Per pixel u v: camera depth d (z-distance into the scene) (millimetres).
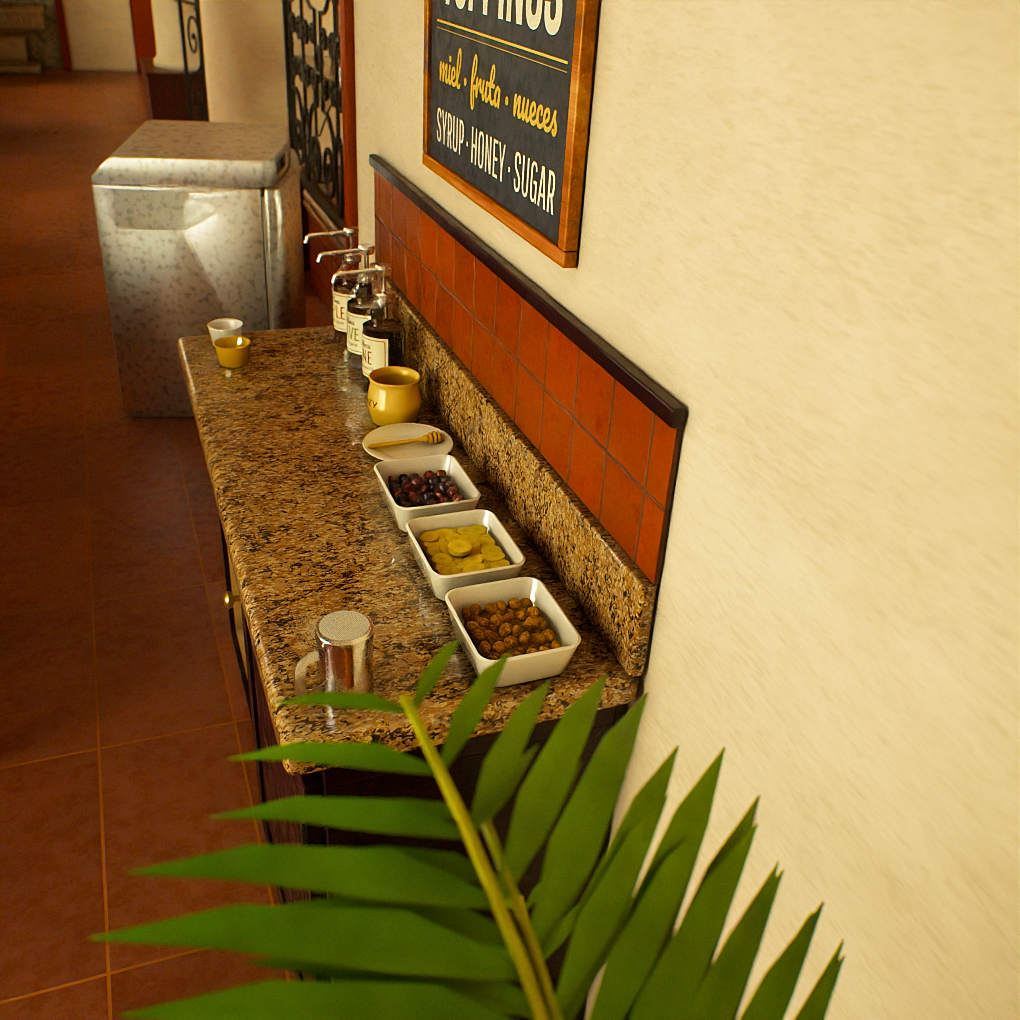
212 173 3512
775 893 614
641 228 1163
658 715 1288
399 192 2055
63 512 3295
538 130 1360
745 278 984
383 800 522
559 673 1286
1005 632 738
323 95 4262
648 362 1190
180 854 2135
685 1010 537
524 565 1513
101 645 2718
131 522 3263
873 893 924
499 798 547
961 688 787
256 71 5213
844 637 914
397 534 1571
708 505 1105
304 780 1259
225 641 2760
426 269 1948
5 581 2949
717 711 1146
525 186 1428
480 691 583
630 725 633
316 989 480
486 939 511
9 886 2044
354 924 495
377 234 2269
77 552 3098
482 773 545
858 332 843
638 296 1191
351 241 2157
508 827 1397
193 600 2915
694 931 564
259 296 3730
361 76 2261
